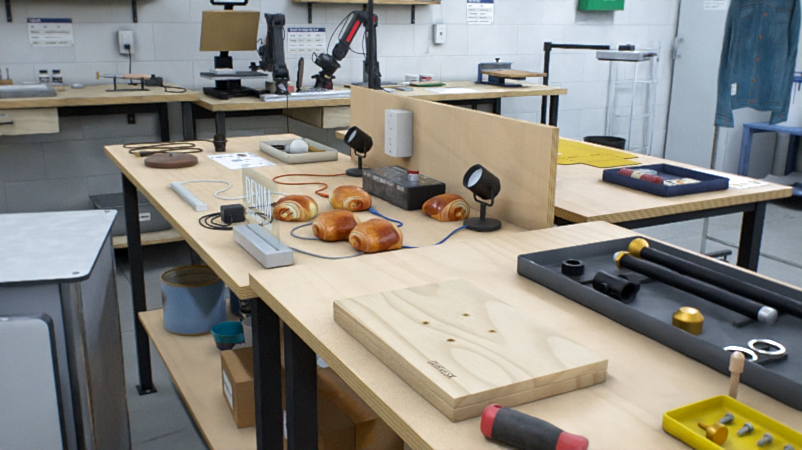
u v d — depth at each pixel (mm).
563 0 5458
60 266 1303
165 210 1742
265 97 3889
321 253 1440
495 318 964
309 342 997
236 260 1394
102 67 4145
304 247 1475
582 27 5594
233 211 1628
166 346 2373
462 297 1034
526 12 5336
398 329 927
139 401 2654
